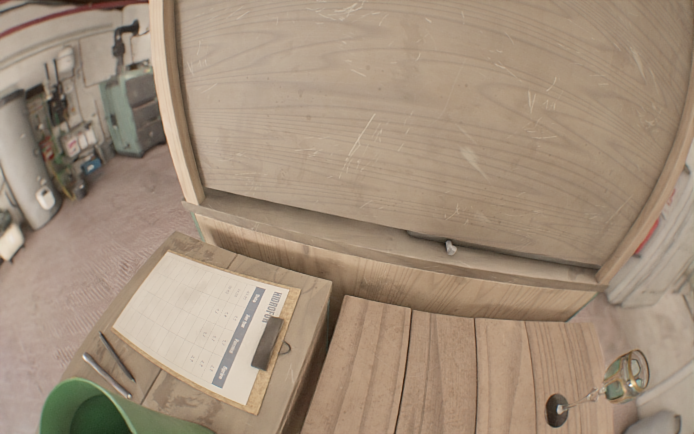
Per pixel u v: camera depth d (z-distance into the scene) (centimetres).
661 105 11.1
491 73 23.4
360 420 25.7
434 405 27.1
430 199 36.6
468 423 23.4
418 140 31.7
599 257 31.6
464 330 38.2
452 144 30.6
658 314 69.9
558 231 32.3
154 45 27.8
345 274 48.5
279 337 31.9
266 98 33.5
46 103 133.3
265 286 39.2
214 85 33.9
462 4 19.4
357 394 29.3
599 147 21.9
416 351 35.4
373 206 40.3
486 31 20.5
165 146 297.4
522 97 23.6
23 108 77.3
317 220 47.7
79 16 122.2
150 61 233.1
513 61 21.4
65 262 109.0
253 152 40.1
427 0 20.4
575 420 16.2
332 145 35.7
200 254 43.8
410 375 31.8
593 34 13.6
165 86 32.5
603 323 92.9
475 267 39.0
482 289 41.5
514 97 24.0
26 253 94.6
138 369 22.2
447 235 39.8
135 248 139.9
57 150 159.5
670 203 54.0
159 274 37.5
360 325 39.7
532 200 31.1
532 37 18.5
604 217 27.0
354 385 30.6
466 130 28.8
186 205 50.5
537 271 37.4
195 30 28.2
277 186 43.2
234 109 35.9
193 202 48.8
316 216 48.7
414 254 41.5
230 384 24.6
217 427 19.2
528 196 31.0
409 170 34.8
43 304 71.5
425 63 25.4
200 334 29.9
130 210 174.4
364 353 35.3
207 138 40.8
